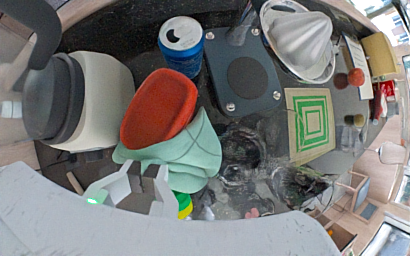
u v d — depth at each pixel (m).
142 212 0.256
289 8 0.107
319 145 0.304
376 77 0.376
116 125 0.175
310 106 0.297
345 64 0.324
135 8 0.187
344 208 1.173
